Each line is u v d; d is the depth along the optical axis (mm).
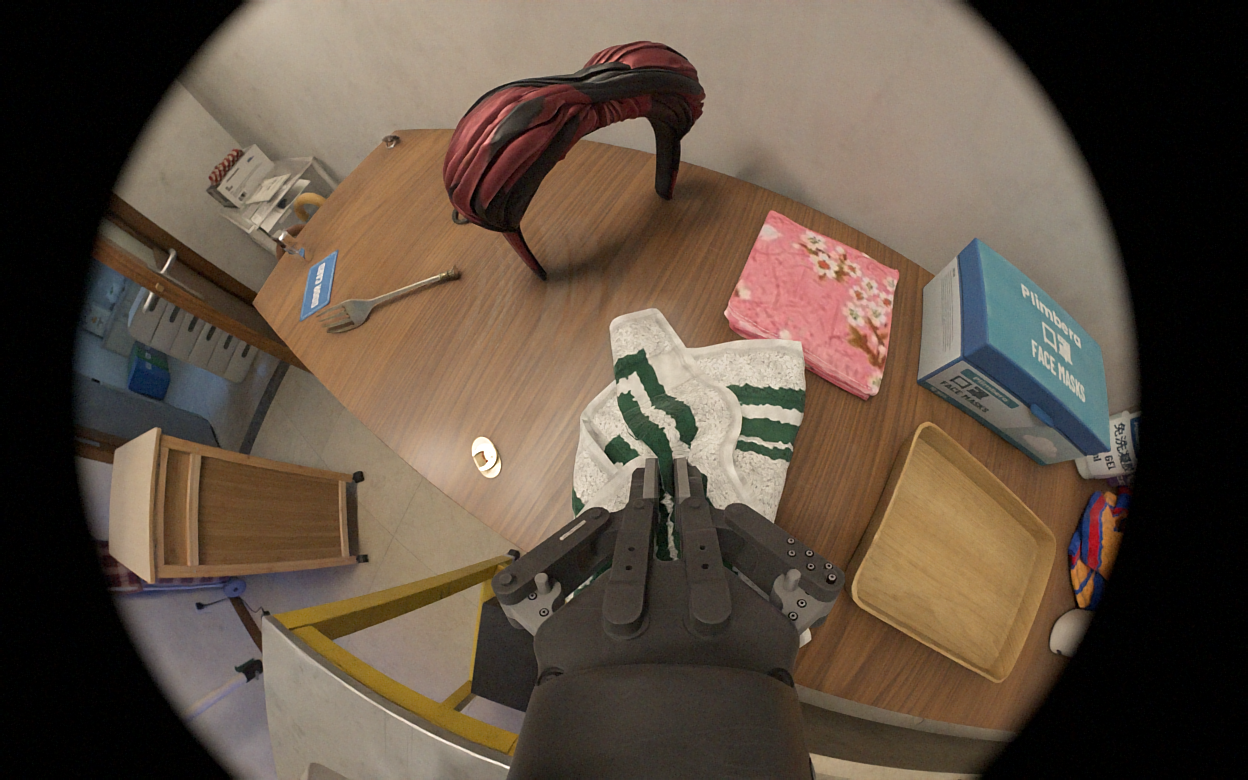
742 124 230
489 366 245
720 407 179
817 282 219
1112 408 131
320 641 263
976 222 162
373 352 266
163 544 367
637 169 290
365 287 293
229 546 572
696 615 85
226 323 541
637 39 193
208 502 542
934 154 148
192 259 758
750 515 130
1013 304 130
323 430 1319
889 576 164
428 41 242
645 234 263
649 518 138
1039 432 137
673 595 102
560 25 199
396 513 1162
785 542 113
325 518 988
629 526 135
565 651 86
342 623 339
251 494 699
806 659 160
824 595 90
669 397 203
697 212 265
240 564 584
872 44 111
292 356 771
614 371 217
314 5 179
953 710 116
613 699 53
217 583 1046
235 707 578
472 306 263
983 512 160
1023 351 121
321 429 1323
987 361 137
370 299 270
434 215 308
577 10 180
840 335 205
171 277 390
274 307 319
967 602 143
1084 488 134
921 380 194
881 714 217
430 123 388
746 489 156
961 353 152
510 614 112
